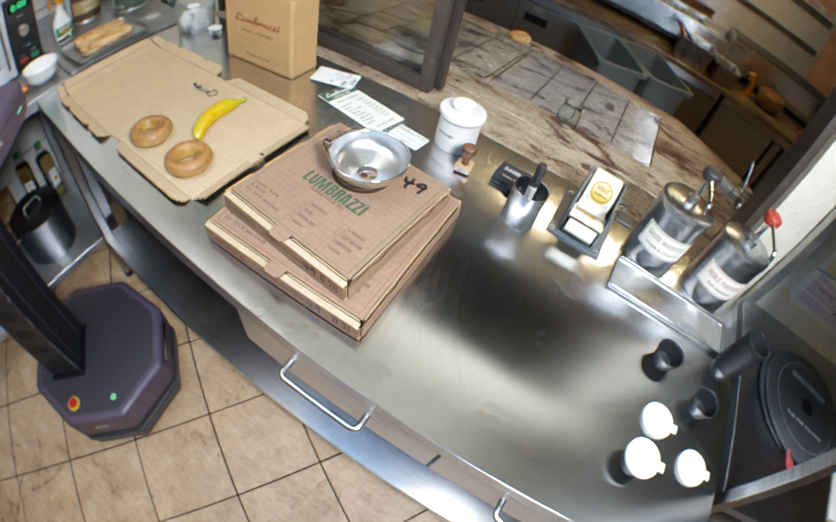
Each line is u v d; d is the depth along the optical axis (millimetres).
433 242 736
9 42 699
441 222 797
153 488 1054
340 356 595
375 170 718
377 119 960
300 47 955
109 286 1178
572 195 944
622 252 872
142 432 1082
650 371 698
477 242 791
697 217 730
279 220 618
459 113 882
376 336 628
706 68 2211
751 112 1994
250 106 895
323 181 689
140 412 1041
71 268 1230
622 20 2310
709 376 720
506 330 687
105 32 988
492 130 1039
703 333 780
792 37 2065
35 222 1059
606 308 765
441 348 641
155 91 868
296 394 1168
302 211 639
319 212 646
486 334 674
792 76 2230
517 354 663
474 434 568
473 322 682
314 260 594
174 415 1224
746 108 1999
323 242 613
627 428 620
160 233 642
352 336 613
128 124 779
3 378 1025
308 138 869
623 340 727
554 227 860
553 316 726
